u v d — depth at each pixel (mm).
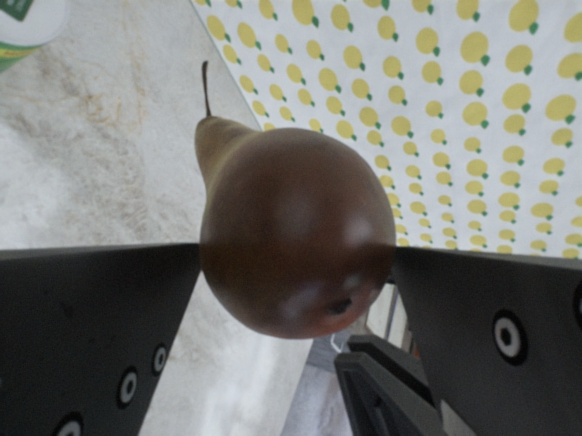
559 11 328
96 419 55
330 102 522
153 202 437
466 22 367
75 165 354
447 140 493
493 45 374
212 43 520
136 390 69
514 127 438
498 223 584
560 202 501
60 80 339
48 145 332
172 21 455
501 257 55
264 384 665
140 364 70
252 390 632
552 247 578
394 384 103
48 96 330
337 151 90
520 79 390
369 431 111
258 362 646
